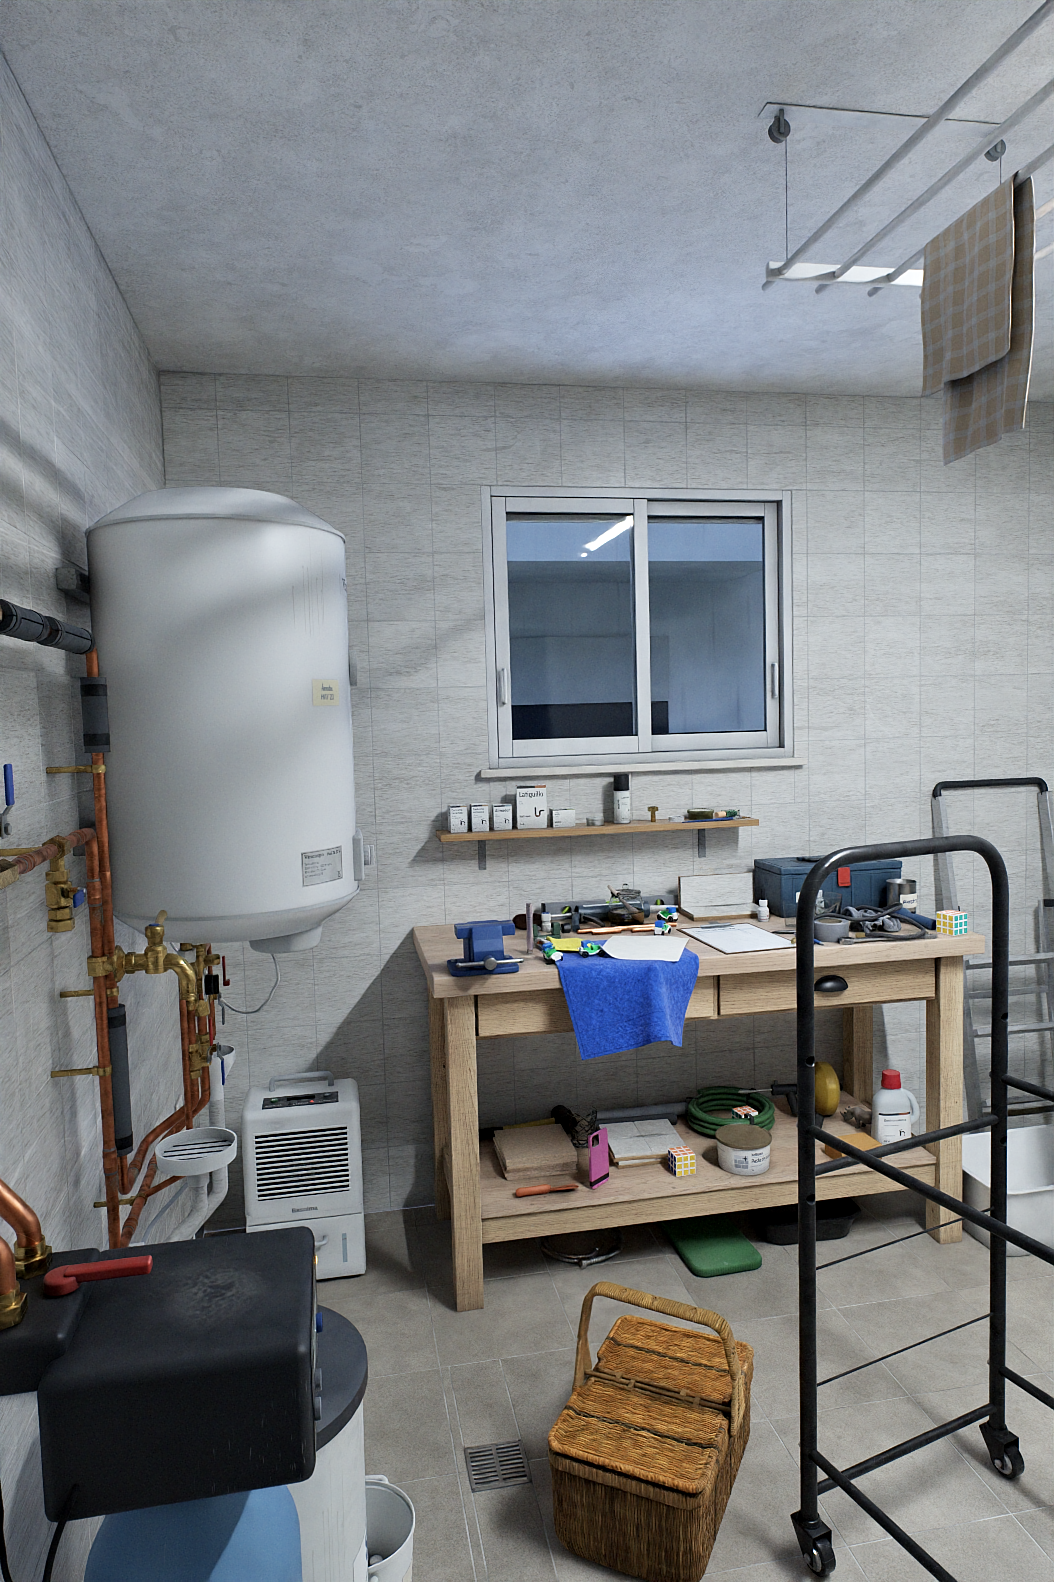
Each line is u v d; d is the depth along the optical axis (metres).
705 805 3.197
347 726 1.830
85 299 1.931
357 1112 2.687
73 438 1.790
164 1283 0.955
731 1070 3.275
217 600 1.622
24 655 1.447
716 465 3.130
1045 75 1.585
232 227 2.000
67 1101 1.573
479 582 3.013
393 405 2.932
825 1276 2.665
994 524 3.326
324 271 2.209
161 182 1.826
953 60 1.541
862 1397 2.196
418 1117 3.086
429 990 2.959
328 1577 1.234
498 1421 2.153
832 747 3.268
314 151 1.740
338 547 1.797
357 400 2.911
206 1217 2.116
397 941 3.038
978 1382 2.234
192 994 1.514
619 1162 2.784
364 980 3.026
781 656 3.236
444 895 3.057
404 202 1.921
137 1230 2.050
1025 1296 2.551
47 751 1.543
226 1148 1.555
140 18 1.400
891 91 1.615
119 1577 0.881
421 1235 2.933
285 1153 2.647
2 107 1.451
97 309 2.035
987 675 3.358
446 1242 2.890
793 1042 3.310
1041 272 2.318
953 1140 2.790
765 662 3.249
